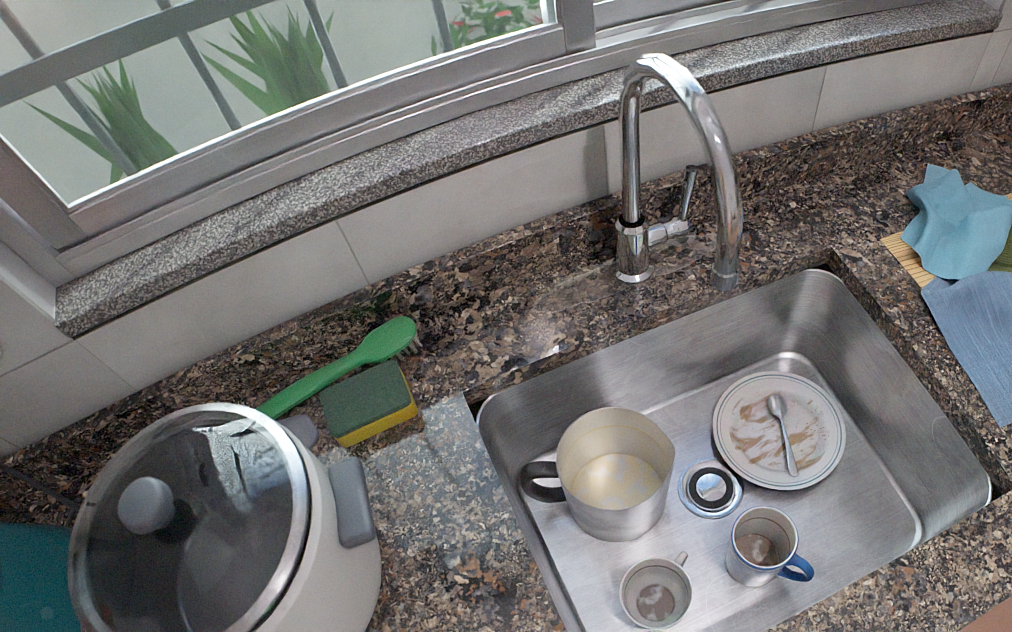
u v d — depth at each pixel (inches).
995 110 35.42
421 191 24.88
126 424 25.58
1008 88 34.49
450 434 27.46
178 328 24.13
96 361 23.11
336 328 27.70
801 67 27.59
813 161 32.85
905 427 32.47
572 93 25.30
